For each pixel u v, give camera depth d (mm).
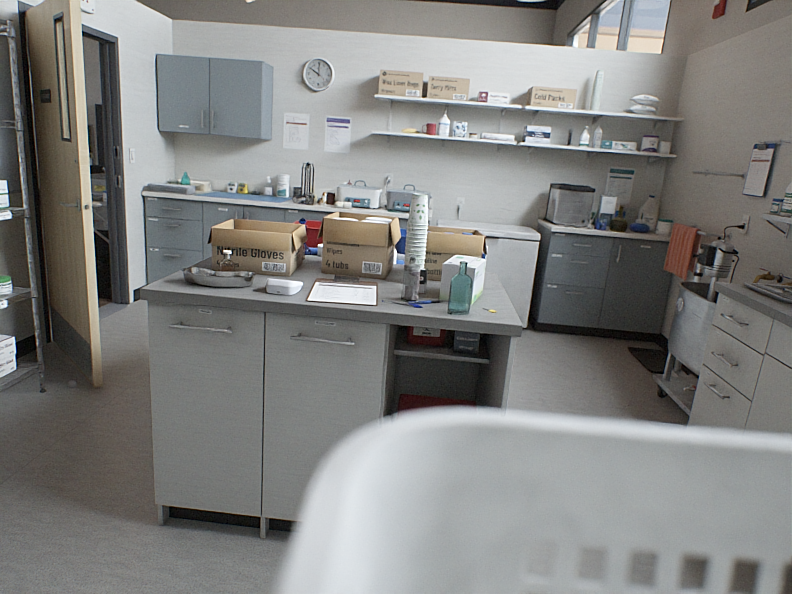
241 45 4757
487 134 4560
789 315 2038
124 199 4279
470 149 4831
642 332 4596
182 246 4626
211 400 1816
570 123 4715
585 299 4482
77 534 1904
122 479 2227
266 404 1805
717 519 354
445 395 2515
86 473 2246
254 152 4978
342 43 4693
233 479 1886
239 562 1839
